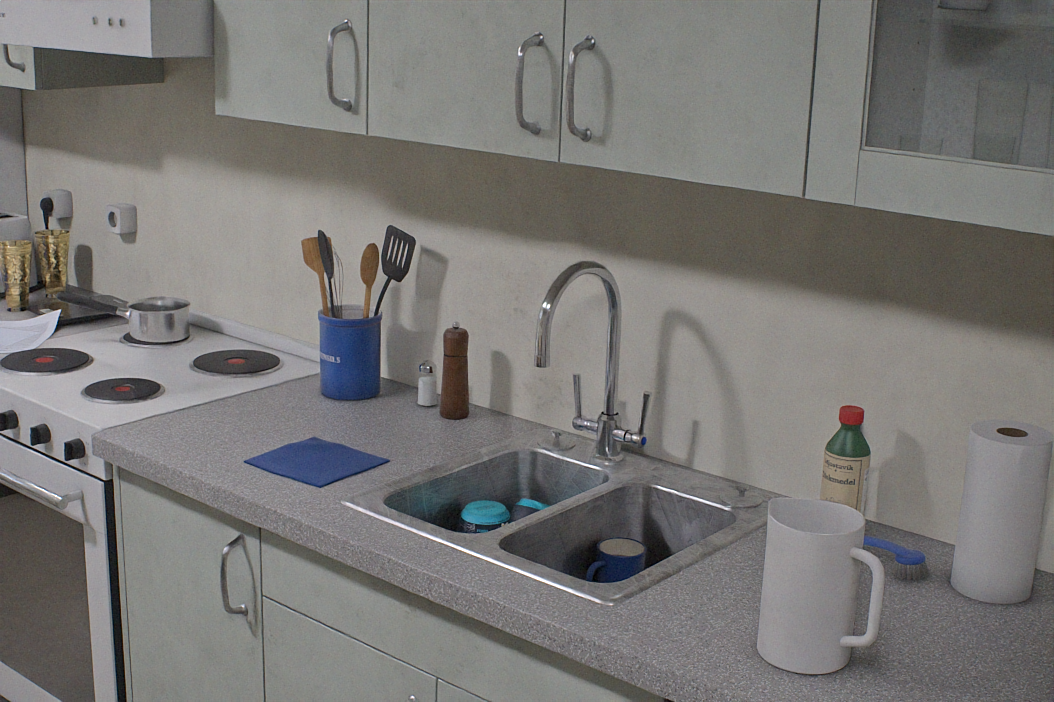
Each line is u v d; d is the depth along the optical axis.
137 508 2.463
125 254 3.361
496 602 1.855
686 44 1.841
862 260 2.096
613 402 2.362
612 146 1.950
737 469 2.315
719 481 2.303
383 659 2.094
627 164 1.939
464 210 2.608
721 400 2.311
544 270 2.508
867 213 2.076
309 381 2.790
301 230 2.920
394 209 2.728
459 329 2.566
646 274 2.363
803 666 1.673
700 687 1.655
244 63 2.432
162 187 3.213
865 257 2.092
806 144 1.754
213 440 2.431
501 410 2.641
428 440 2.469
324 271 2.673
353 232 2.817
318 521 2.096
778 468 2.262
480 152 2.555
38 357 2.864
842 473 2.067
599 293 2.436
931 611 1.856
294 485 2.236
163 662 2.504
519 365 2.590
